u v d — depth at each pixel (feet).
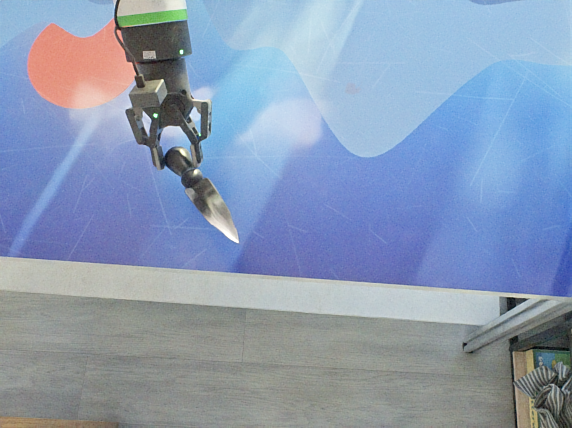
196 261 3.343
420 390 5.594
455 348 5.715
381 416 5.526
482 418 5.496
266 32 3.848
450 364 5.666
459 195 3.434
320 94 3.683
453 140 3.553
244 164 3.537
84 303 5.961
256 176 3.509
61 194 3.503
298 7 3.908
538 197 3.417
